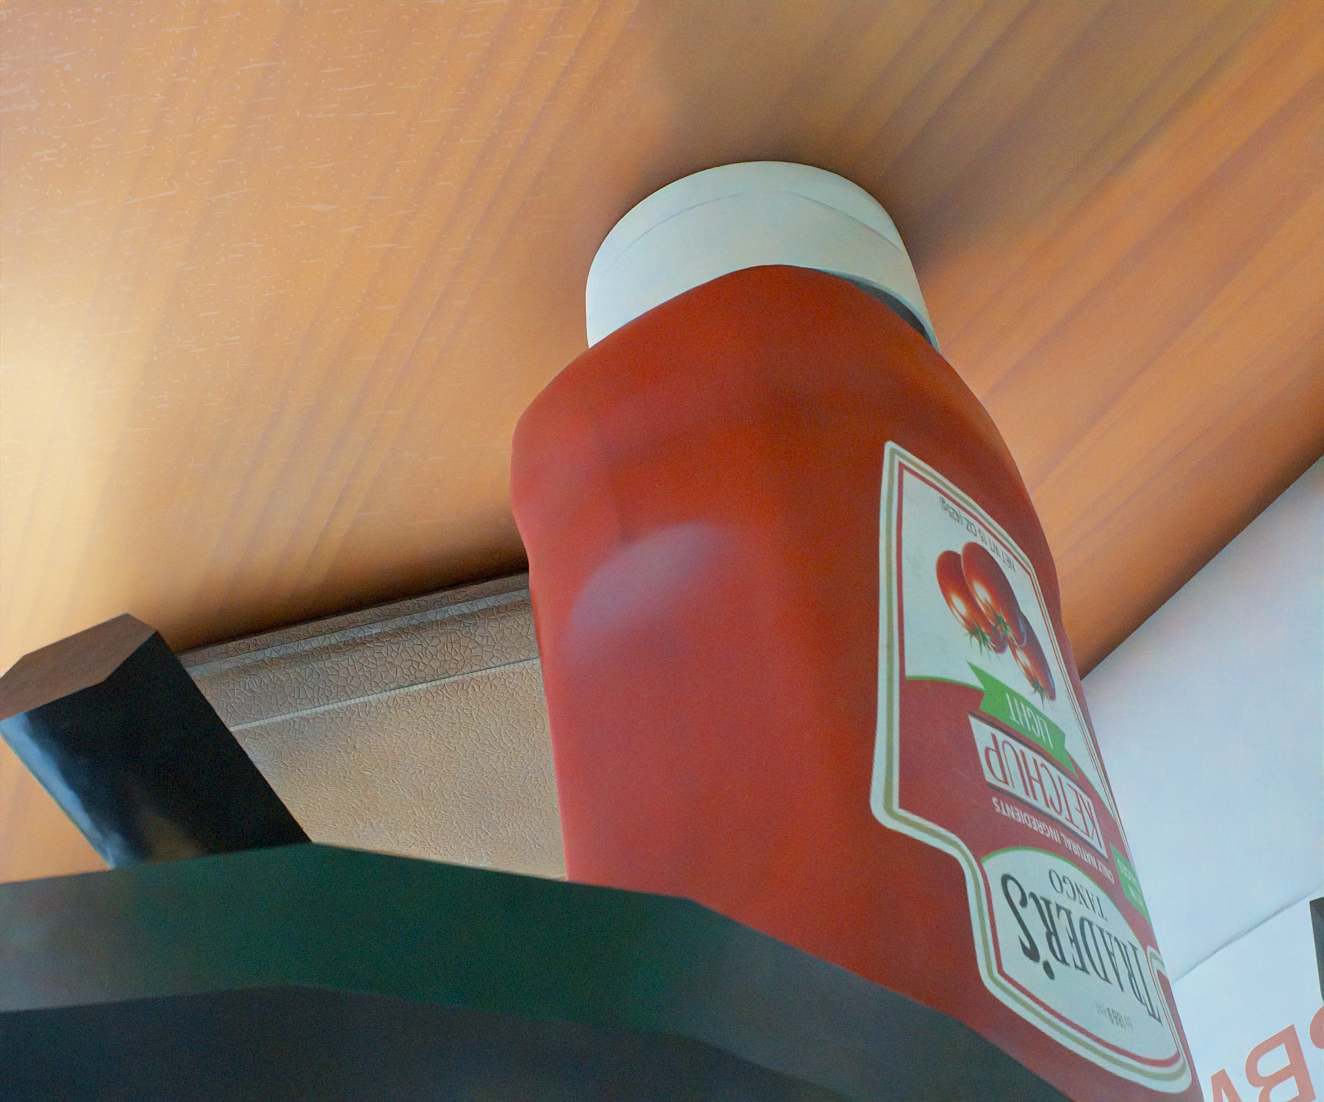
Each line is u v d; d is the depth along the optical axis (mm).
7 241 204
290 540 272
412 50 194
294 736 286
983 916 156
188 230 211
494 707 290
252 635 286
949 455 202
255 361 235
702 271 211
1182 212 242
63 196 200
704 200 217
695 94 209
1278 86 222
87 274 213
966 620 185
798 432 177
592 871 168
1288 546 298
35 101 186
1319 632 284
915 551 183
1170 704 318
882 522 180
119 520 258
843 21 203
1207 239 248
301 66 192
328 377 241
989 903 158
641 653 174
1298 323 268
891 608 172
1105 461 293
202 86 191
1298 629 289
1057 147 227
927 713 167
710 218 215
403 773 303
